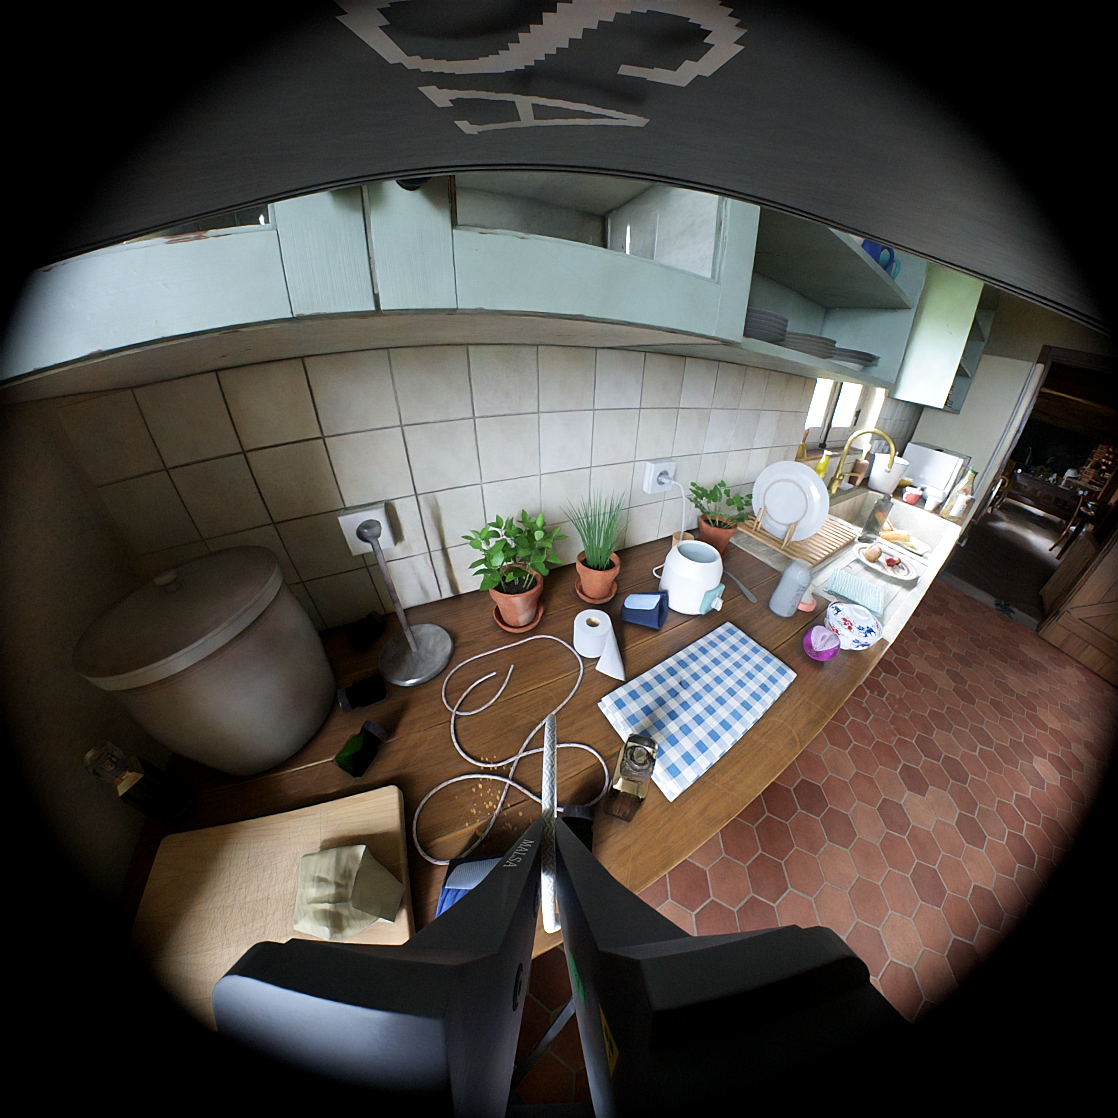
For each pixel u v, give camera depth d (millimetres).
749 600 697
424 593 664
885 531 1252
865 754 1066
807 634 538
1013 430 1231
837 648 493
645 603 613
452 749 410
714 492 811
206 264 121
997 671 1291
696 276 271
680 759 388
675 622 640
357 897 208
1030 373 1078
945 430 1594
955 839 704
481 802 351
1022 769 818
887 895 636
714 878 787
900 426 1661
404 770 378
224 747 283
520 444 605
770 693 469
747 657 538
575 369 579
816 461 1226
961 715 1119
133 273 103
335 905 209
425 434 516
